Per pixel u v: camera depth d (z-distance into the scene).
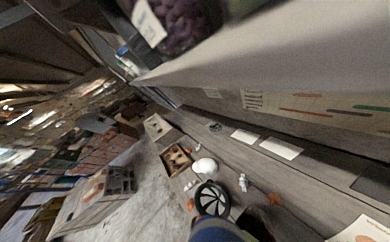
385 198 0.213
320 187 0.263
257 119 0.443
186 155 0.502
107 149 2.143
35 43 1.822
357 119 0.206
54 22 0.336
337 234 0.209
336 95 0.192
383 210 0.207
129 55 0.317
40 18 1.488
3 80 2.054
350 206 0.226
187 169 0.480
